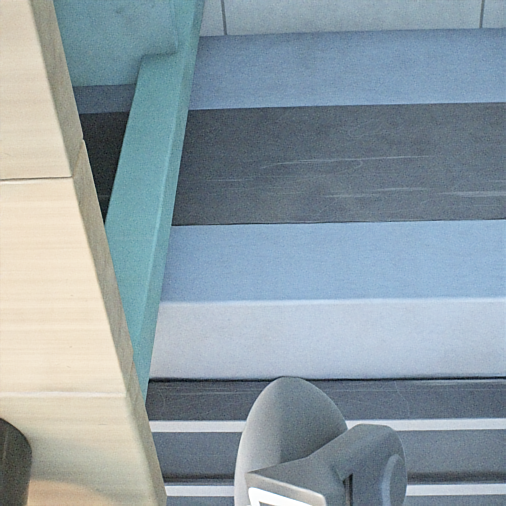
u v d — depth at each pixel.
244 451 0.177
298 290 0.806
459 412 0.820
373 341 0.827
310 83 1.025
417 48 1.061
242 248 0.848
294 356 0.847
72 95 0.409
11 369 0.506
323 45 1.078
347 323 0.812
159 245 0.746
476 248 0.826
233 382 0.864
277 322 0.816
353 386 0.850
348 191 0.893
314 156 0.934
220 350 0.846
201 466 0.818
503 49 1.049
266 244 0.849
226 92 1.024
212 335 0.832
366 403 0.835
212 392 0.857
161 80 0.890
